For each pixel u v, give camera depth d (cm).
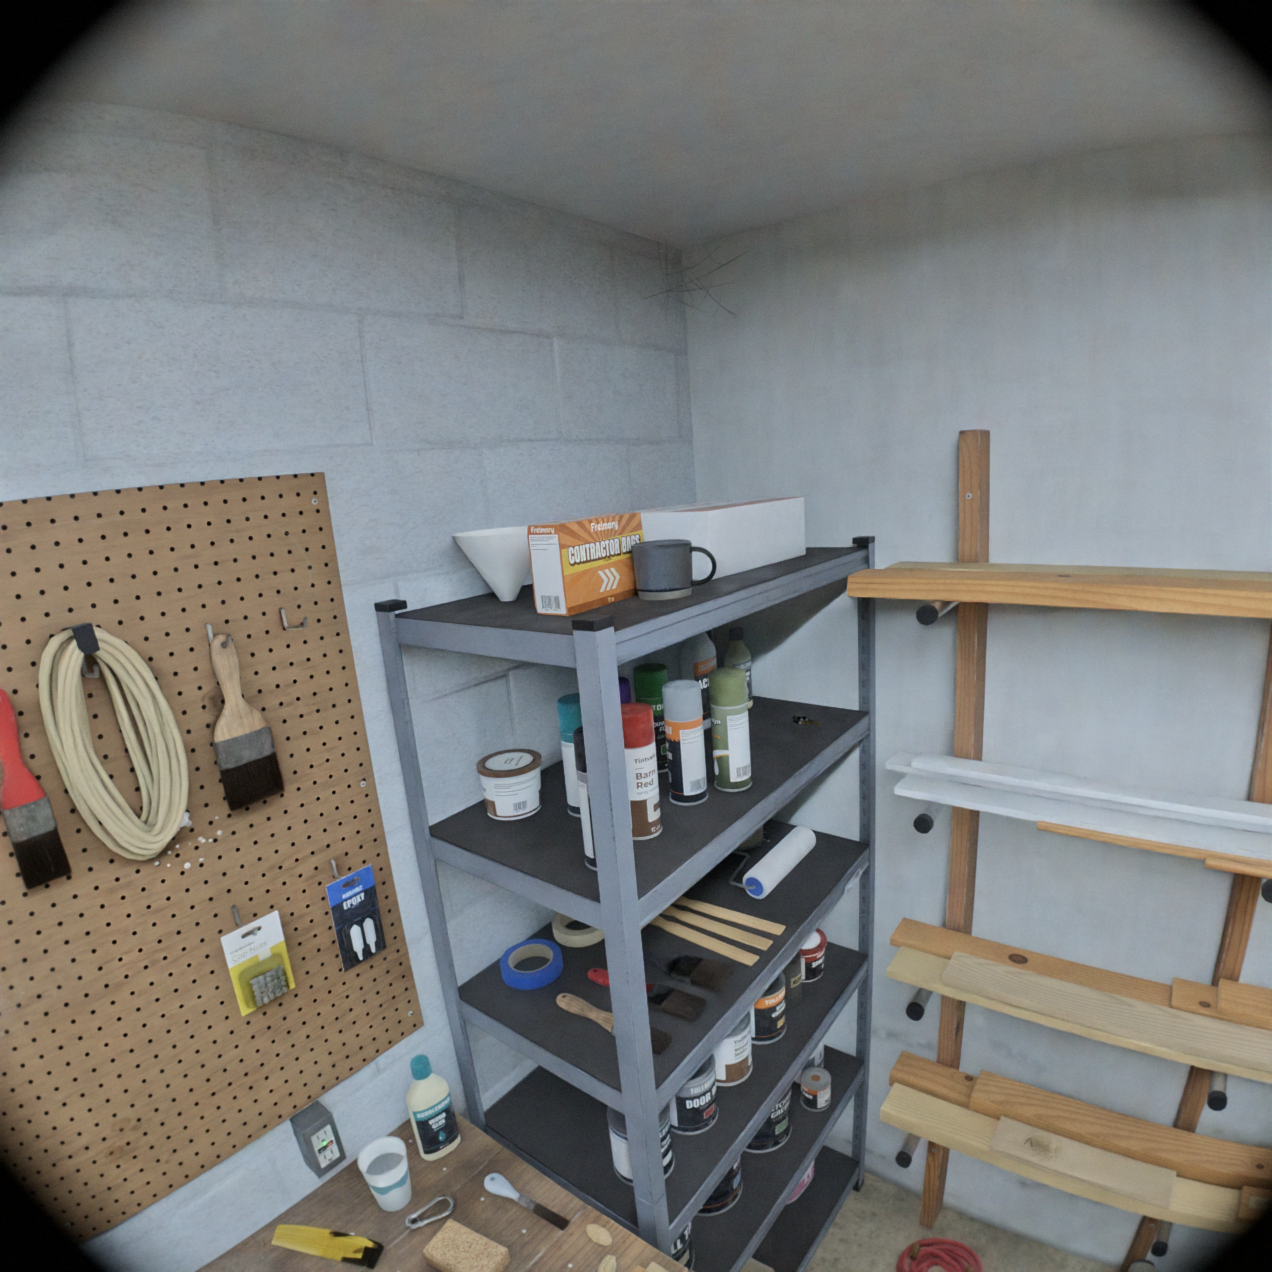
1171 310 111.9
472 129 97.6
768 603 115.0
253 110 83.1
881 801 166.1
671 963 126.8
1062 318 122.6
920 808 160.6
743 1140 125.4
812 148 112.5
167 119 78.8
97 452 78.5
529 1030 114.6
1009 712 144.2
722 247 158.9
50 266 71.6
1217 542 115.7
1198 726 123.4
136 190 77.7
